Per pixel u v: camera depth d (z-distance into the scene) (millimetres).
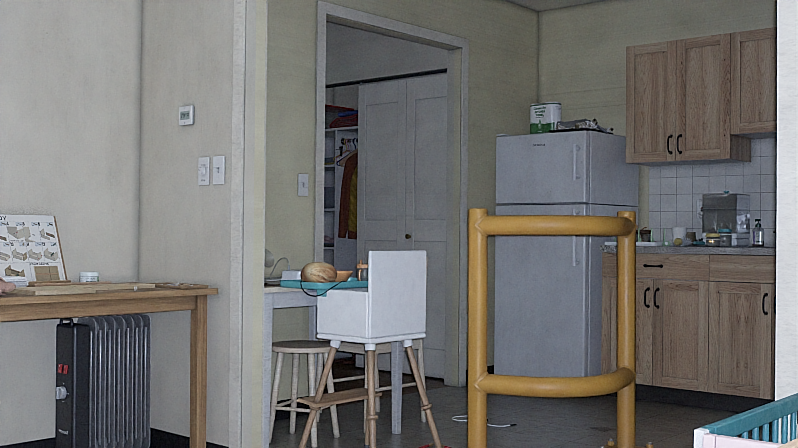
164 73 4151
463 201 6048
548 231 3755
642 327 5513
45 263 3815
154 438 4162
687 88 5647
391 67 6571
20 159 3846
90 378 3643
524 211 5938
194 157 4000
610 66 6350
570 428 4752
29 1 3872
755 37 5372
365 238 6755
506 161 6033
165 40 4150
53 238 3884
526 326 5917
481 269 3857
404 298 3829
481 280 3856
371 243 6725
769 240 5631
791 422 2187
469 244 3879
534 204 5989
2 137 3788
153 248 4188
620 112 6297
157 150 4178
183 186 4048
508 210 6018
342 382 6158
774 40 5308
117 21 4182
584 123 5800
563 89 6589
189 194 4019
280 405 4423
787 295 2365
